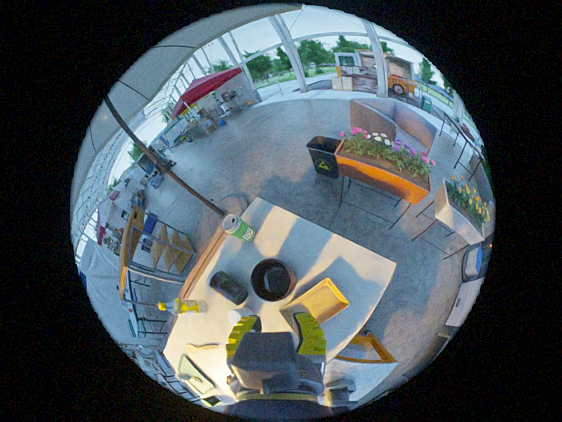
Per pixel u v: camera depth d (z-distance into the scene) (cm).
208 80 253.3
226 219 39.5
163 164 69.2
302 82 336.0
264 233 46.5
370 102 78.3
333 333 23.8
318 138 119.9
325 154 105.7
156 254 105.1
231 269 43.6
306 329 7.8
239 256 45.2
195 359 23.0
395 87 214.7
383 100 73.5
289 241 42.2
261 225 48.6
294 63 256.9
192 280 79.3
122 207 278.5
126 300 30.5
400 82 169.4
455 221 28.2
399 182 52.3
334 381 15.1
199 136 483.8
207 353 25.7
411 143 66.6
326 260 35.5
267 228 47.1
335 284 31.3
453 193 26.8
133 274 177.0
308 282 34.0
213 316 35.5
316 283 33.2
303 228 42.8
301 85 349.2
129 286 75.0
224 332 31.2
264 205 52.7
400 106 64.6
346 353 35.6
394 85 209.4
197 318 36.1
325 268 34.5
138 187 668.1
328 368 21.4
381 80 162.6
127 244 48.5
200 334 31.6
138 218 81.4
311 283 33.6
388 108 74.9
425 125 47.1
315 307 29.5
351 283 29.8
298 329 8.2
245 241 45.1
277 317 31.0
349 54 193.4
